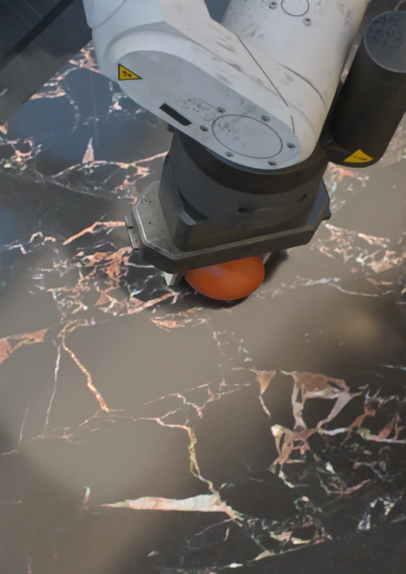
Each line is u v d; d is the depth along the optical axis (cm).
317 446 96.1
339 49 69.3
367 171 97.9
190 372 96.5
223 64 65.8
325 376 96.6
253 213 79.4
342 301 97.1
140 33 66.0
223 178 76.8
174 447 96.0
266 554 95.4
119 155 97.8
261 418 96.3
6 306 96.8
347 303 97.0
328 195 88.4
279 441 96.1
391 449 96.2
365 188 97.8
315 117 68.0
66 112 98.0
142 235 87.1
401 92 69.1
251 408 96.3
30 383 96.3
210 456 96.0
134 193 97.6
